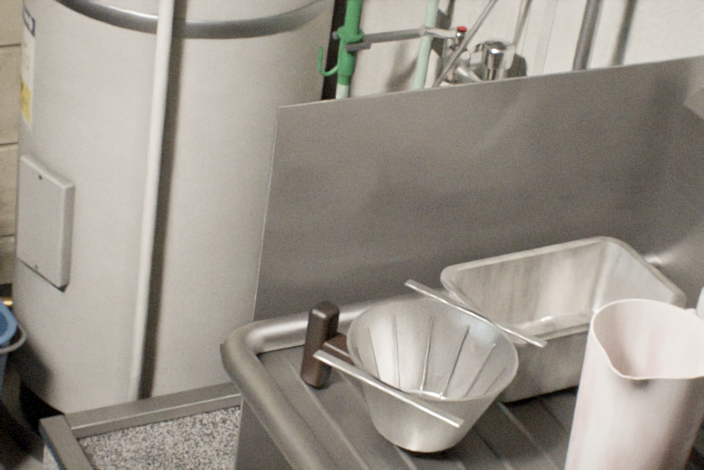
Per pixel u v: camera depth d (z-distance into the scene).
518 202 2.183
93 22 2.700
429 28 2.568
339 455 1.874
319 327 1.919
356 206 2.061
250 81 2.763
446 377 1.947
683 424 1.765
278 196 1.998
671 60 2.177
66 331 3.011
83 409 3.073
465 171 2.113
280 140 1.957
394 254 2.131
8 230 3.370
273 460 2.221
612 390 1.748
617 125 2.193
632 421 1.757
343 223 2.065
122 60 2.713
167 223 2.857
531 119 2.119
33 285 3.031
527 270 2.081
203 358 3.024
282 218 2.018
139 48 2.696
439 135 2.063
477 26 2.476
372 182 2.053
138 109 2.749
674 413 1.750
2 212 3.343
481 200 2.151
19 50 3.177
